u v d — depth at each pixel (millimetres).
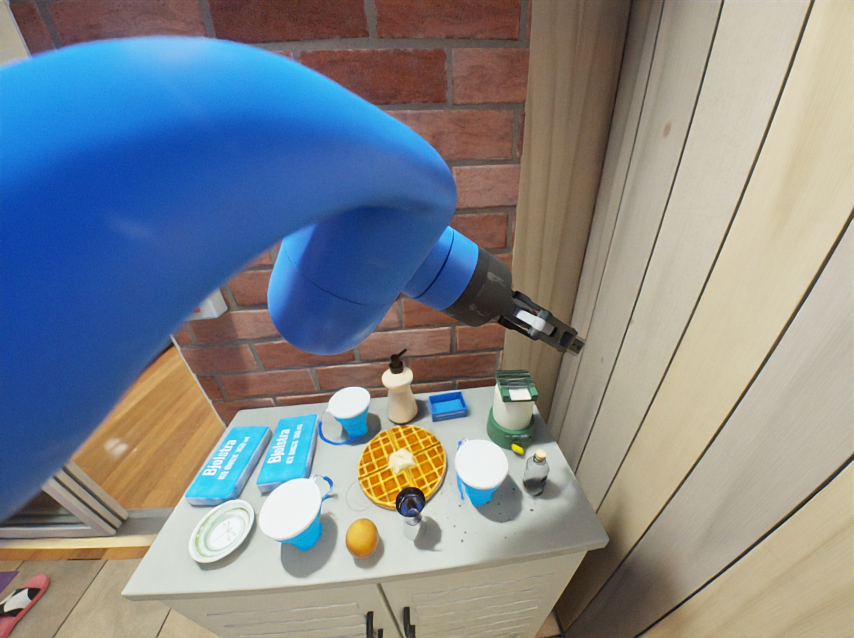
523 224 561
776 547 280
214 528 437
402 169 88
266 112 59
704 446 366
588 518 443
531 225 564
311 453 556
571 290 646
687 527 395
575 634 751
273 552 415
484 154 495
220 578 383
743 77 282
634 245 466
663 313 420
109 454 1495
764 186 277
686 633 393
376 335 649
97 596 924
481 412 661
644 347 462
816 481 247
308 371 680
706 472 364
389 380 587
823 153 228
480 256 245
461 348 694
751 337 303
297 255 136
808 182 241
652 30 383
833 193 225
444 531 438
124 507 1231
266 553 414
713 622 351
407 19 397
